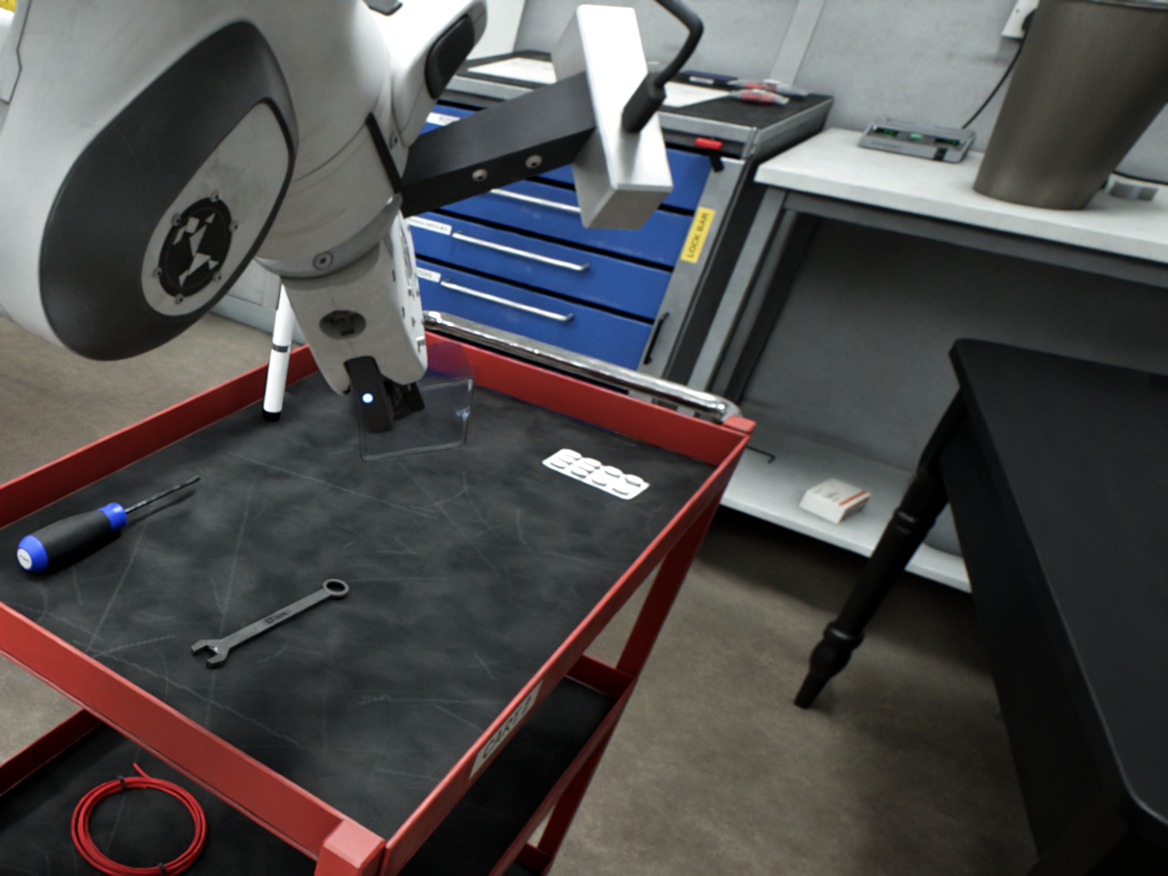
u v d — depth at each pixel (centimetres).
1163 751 83.3
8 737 180.8
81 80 28.6
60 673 68.4
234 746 65.5
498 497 94.4
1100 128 160.2
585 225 39.8
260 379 107.1
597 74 39.2
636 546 88.7
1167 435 136.5
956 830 175.6
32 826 100.2
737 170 187.4
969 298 221.4
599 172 38.7
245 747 65.5
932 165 194.3
